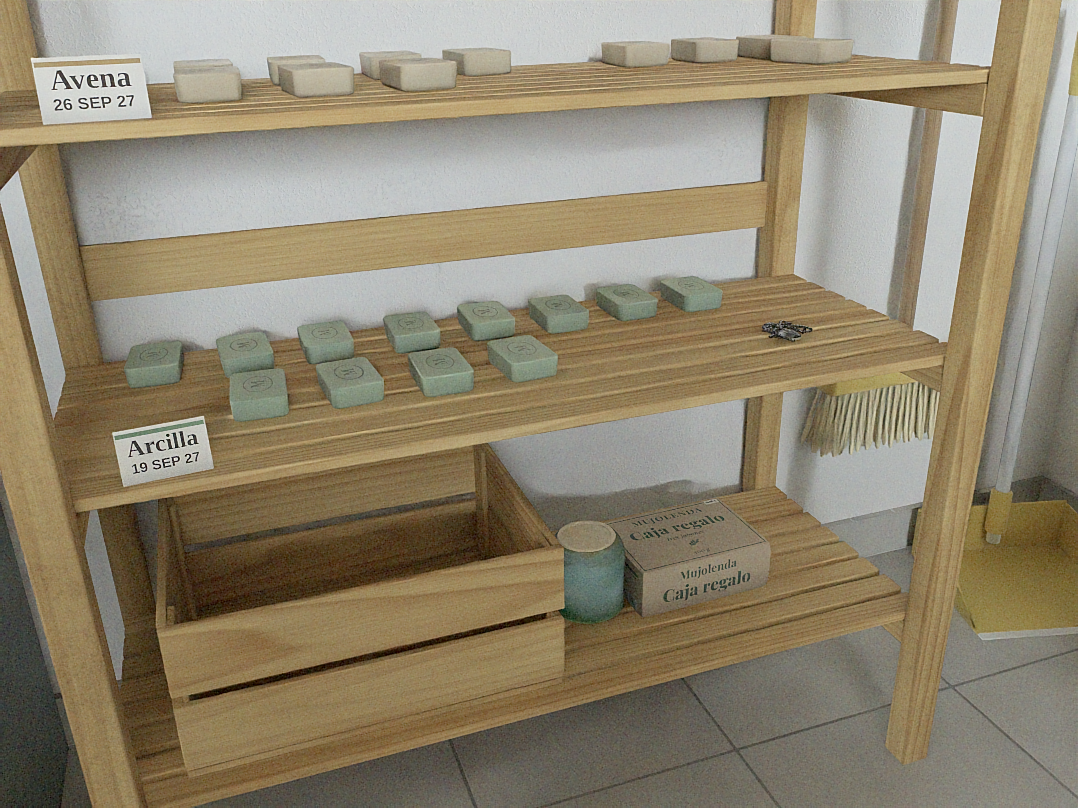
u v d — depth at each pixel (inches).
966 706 49.70
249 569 45.12
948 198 54.91
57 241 38.38
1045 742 47.25
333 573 46.70
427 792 45.18
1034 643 54.26
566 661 41.50
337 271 43.56
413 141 43.65
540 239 46.28
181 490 30.53
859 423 55.57
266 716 35.73
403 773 46.31
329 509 45.37
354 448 32.41
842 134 51.02
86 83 26.23
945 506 40.46
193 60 36.00
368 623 35.72
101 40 38.12
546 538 38.18
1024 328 60.63
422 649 37.16
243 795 45.27
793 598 45.36
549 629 38.71
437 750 47.66
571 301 44.09
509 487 42.35
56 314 39.37
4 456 26.87
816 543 49.86
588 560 42.58
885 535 62.63
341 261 43.45
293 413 35.22
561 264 48.35
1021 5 33.01
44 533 28.04
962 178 54.72
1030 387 62.75
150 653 43.06
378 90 32.81
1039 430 64.54
